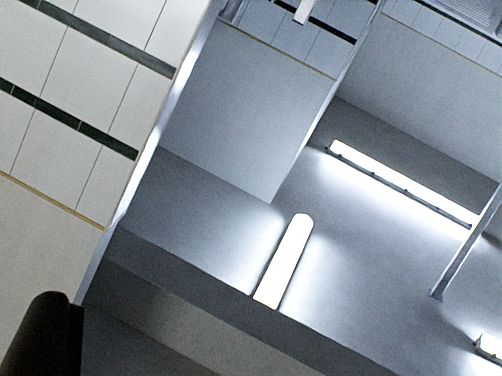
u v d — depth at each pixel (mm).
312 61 4726
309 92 4792
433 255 5476
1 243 2441
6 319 2521
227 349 3396
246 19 4728
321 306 4281
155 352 3383
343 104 7500
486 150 7502
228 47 4807
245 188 5050
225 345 3392
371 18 4922
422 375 4126
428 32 7282
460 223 6190
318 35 4674
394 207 5901
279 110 4860
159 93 2191
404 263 5170
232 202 4854
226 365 3420
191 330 3403
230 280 4113
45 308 54
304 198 5350
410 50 7370
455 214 6175
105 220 2337
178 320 3401
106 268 3394
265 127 4908
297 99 4819
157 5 2120
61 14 2178
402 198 6124
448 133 7526
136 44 2163
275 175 4987
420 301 4819
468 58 7279
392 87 7503
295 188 5424
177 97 2324
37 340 51
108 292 3427
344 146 6230
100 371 3139
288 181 5471
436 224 5979
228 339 3381
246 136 4949
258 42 4763
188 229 4363
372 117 7552
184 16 2115
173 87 2199
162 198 4526
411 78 7444
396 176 6199
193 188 4789
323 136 6525
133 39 2160
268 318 3521
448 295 5052
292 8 4657
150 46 2157
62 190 2336
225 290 3562
